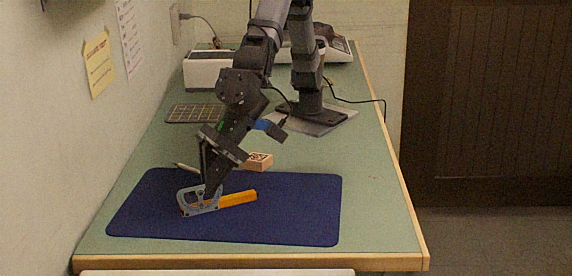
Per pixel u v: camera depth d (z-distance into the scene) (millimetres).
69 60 1000
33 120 863
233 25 2170
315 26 1963
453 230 2403
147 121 1500
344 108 1514
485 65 2283
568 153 2442
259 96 1033
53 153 931
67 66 991
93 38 1114
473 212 2516
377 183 1168
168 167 1253
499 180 2487
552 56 2265
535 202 2529
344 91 1657
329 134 1390
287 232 1009
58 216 947
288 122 1438
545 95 2334
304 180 1177
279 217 1054
